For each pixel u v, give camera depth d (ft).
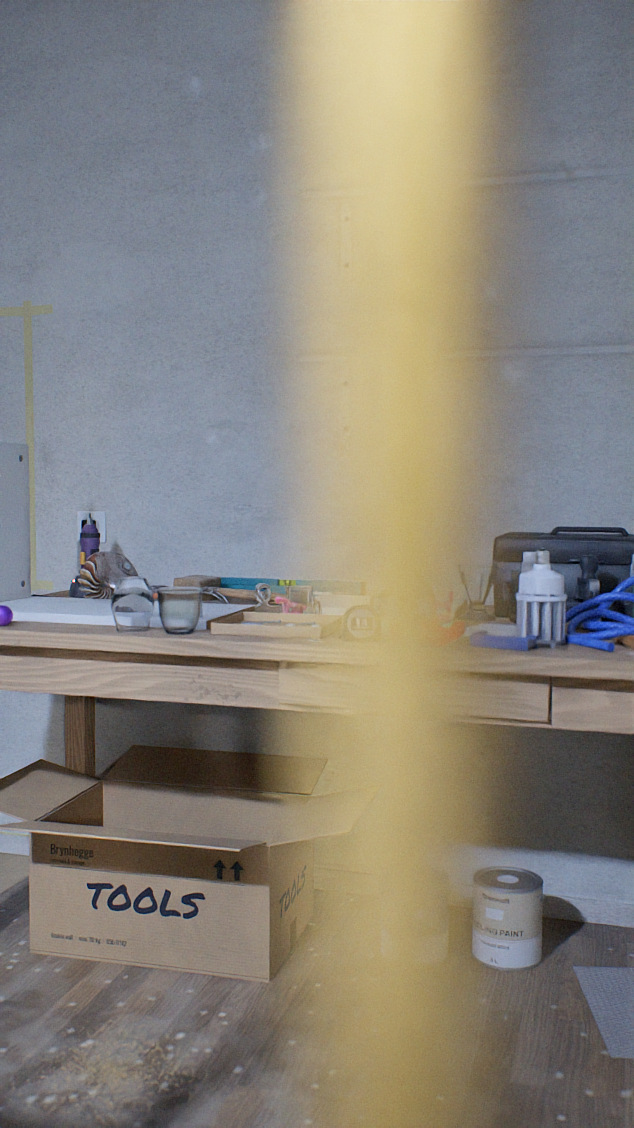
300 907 8.075
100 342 9.243
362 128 0.304
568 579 7.398
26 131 9.293
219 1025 6.759
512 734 8.470
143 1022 6.795
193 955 7.456
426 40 0.296
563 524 8.237
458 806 0.317
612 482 8.110
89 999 7.093
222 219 8.844
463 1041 0.325
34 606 7.607
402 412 0.305
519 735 8.455
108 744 9.511
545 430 8.223
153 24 8.890
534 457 8.262
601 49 7.912
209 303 8.931
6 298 9.471
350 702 0.319
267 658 6.316
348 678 0.320
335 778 0.327
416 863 0.314
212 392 8.982
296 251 8.684
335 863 0.329
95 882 7.607
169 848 7.442
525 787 8.472
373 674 0.313
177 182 8.932
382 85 0.300
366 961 0.321
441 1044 0.321
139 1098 5.971
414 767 0.312
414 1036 0.318
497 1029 6.732
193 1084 6.107
